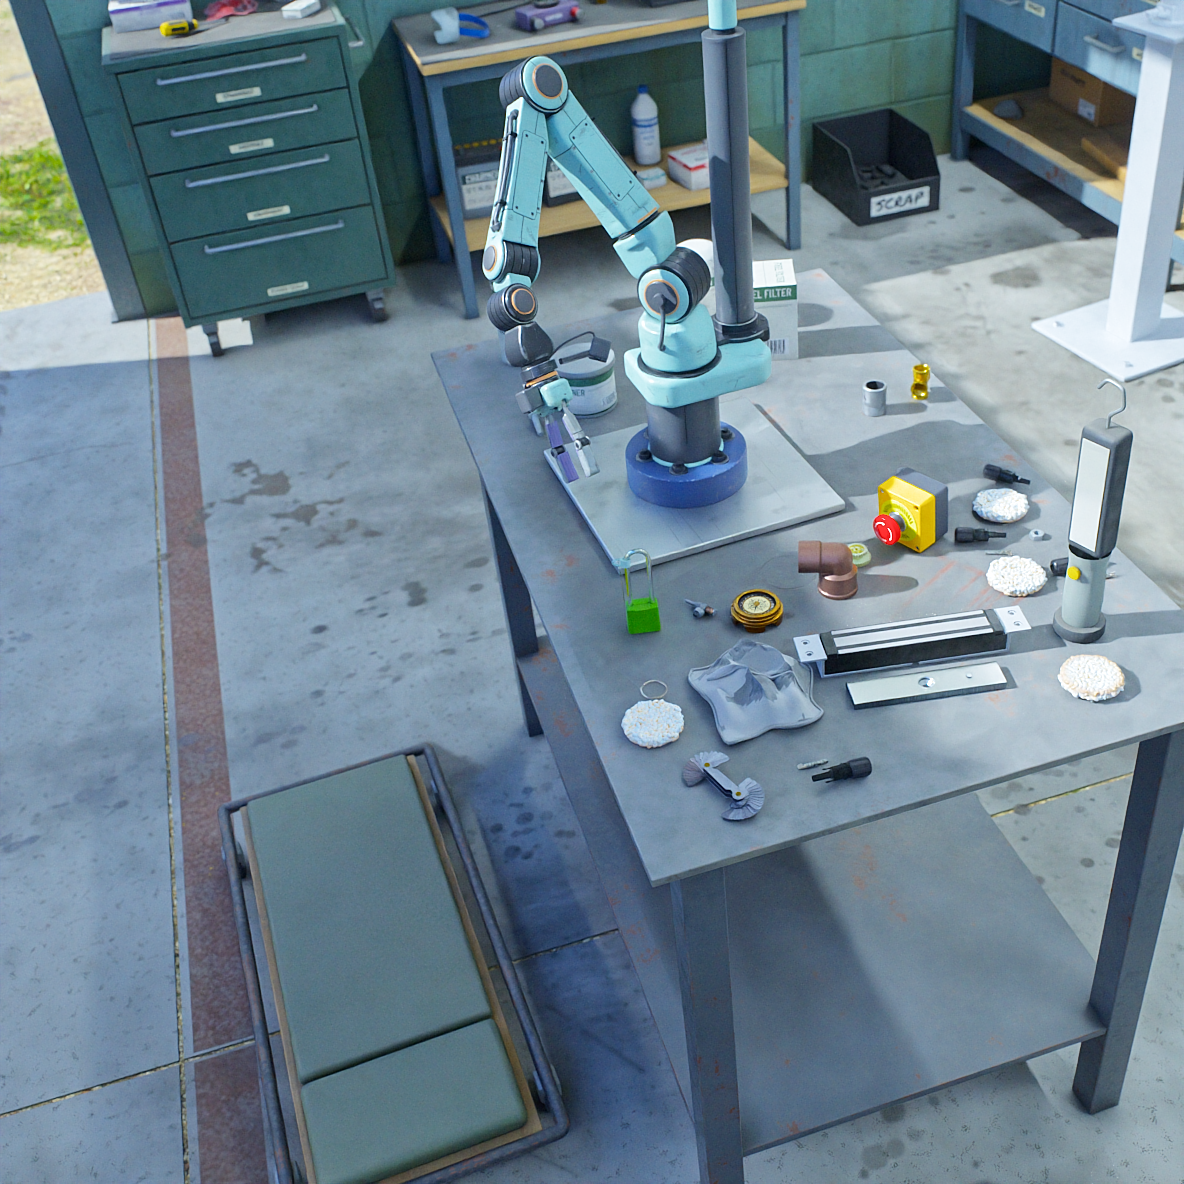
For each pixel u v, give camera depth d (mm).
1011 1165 1965
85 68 4080
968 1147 1992
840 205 4739
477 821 2596
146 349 4358
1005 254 4366
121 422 3984
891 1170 1975
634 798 1455
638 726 1520
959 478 1884
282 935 2290
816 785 1447
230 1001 2312
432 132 4491
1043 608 1647
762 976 2006
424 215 4639
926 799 1420
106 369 4269
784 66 4189
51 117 4127
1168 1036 2108
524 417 2122
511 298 1575
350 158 4002
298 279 4159
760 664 1566
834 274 4359
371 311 4439
